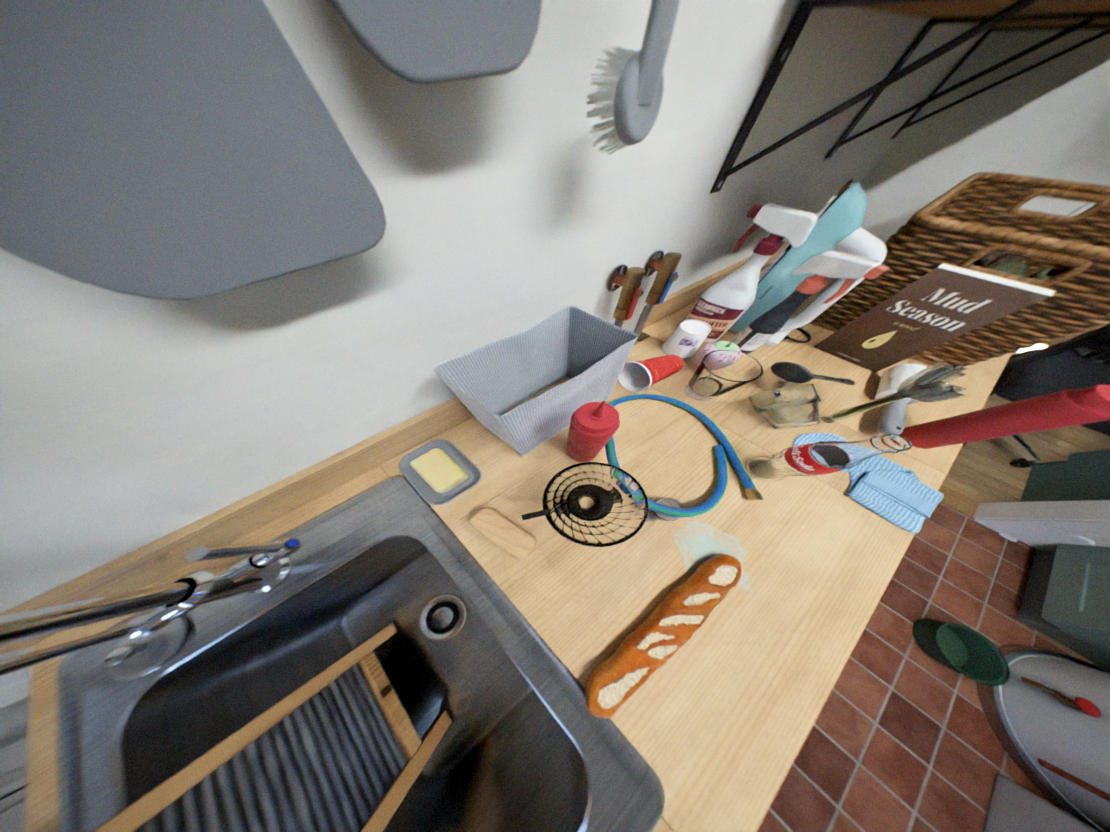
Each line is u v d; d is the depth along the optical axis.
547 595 0.295
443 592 0.486
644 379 0.487
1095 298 0.346
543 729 0.323
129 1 0.075
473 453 0.400
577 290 0.357
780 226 0.347
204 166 0.103
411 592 0.486
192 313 0.156
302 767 0.275
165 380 0.174
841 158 0.518
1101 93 0.466
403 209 0.176
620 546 0.324
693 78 0.221
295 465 0.306
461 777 0.340
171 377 0.174
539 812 0.238
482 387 0.346
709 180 0.337
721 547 0.323
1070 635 0.860
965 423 0.348
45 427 0.158
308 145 0.113
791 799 0.718
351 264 0.183
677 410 0.448
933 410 0.448
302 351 0.210
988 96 0.527
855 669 0.870
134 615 0.282
